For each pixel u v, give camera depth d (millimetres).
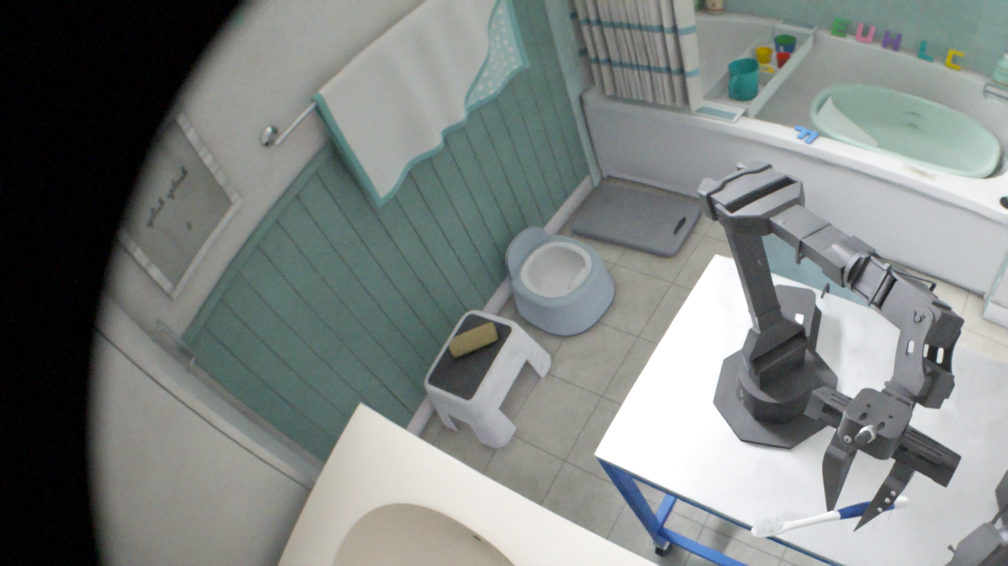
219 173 751
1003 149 1939
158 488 552
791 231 648
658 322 1981
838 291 2020
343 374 1390
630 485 1198
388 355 1554
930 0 1731
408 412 1727
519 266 1897
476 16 1142
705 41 2153
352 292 1317
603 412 1855
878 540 989
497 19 1241
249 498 768
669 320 1984
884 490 572
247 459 746
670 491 1031
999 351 1939
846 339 1138
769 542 1698
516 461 1792
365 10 899
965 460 1043
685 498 1028
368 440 907
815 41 2042
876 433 472
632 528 1713
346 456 895
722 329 1147
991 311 1938
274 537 848
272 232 978
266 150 858
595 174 2200
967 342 1951
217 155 731
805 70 2177
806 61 2139
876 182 1753
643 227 2104
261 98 771
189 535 632
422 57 1082
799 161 1805
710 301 1172
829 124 2027
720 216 707
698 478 1032
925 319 524
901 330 542
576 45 1693
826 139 1728
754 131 1747
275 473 822
